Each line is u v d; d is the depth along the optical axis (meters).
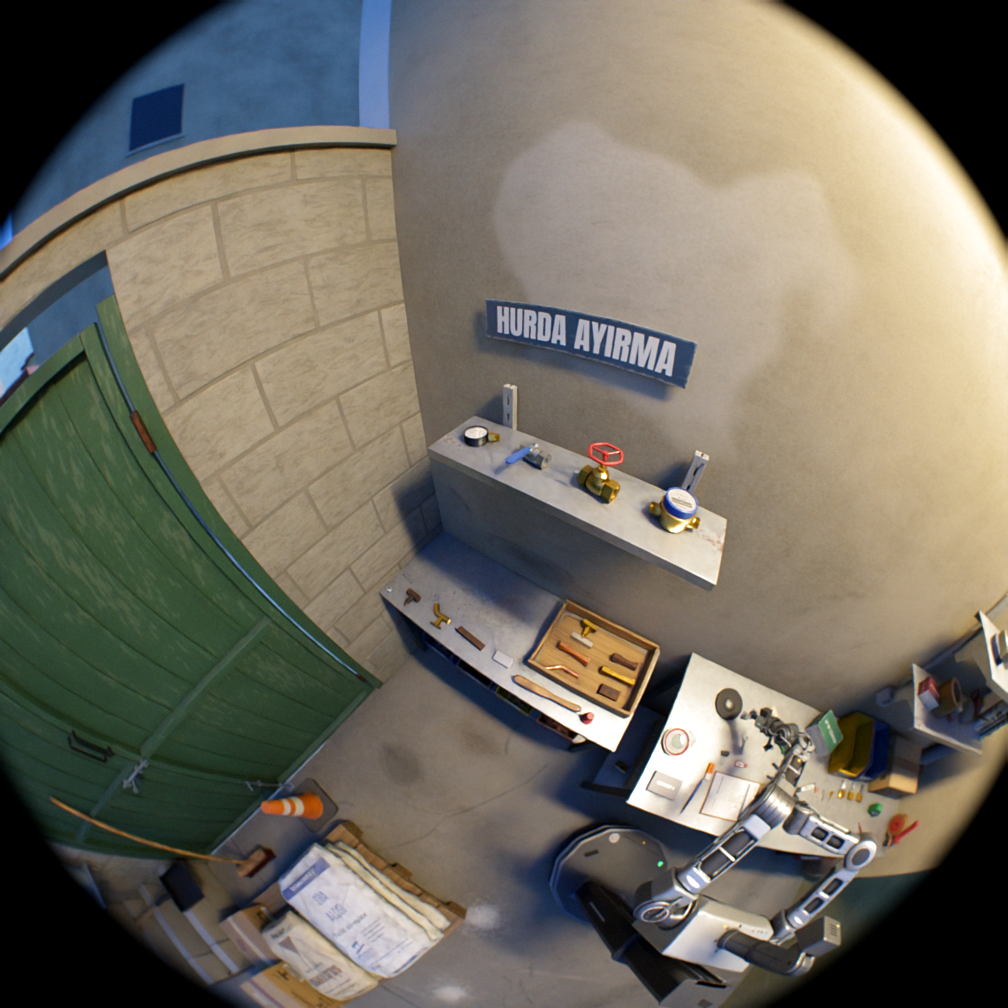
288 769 1.144
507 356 0.772
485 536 1.374
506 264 0.608
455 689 1.676
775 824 0.270
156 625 0.508
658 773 0.688
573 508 0.657
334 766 1.271
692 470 0.620
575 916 0.575
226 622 0.730
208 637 0.679
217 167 0.226
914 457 0.256
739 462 0.562
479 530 1.375
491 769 1.340
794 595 0.608
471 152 0.442
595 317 0.572
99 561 0.337
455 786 1.265
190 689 0.619
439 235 0.637
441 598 1.305
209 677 0.676
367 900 0.517
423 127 0.423
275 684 0.979
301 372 0.685
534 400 0.809
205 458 0.543
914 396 0.216
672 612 0.948
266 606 0.835
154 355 0.347
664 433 0.644
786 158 0.161
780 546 0.582
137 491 0.419
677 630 0.982
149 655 0.484
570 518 0.653
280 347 0.606
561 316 0.613
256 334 0.536
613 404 0.682
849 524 0.428
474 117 0.370
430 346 0.903
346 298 0.687
